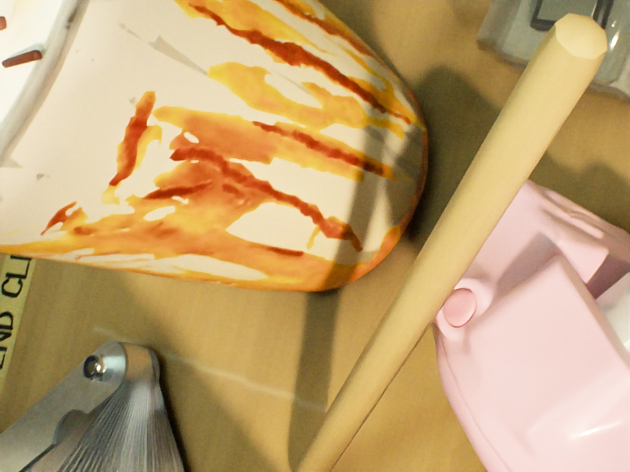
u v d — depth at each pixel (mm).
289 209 248
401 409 276
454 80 292
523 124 148
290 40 238
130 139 211
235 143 229
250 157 233
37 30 191
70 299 368
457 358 196
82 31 194
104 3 196
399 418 276
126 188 218
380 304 288
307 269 269
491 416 187
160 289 342
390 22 311
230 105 224
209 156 226
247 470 302
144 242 235
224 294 324
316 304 302
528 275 198
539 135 149
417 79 300
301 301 305
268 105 232
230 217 240
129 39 201
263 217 245
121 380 320
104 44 198
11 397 375
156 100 211
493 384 188
